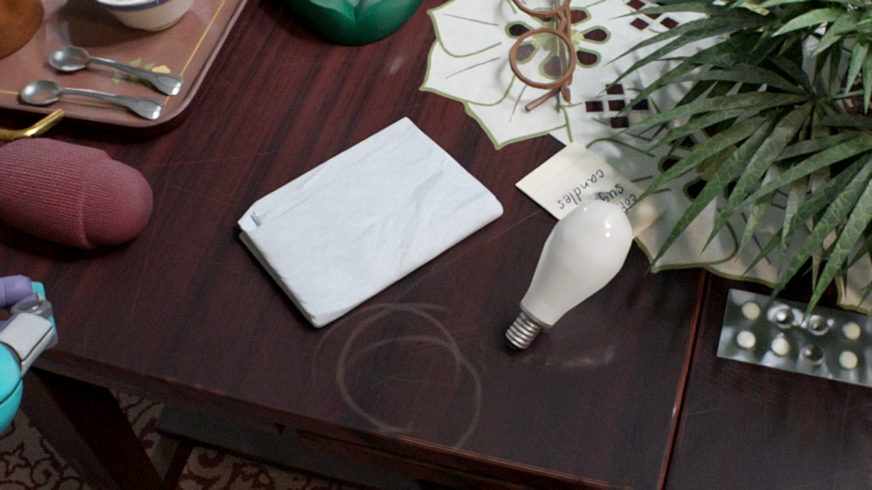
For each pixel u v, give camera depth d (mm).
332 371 593
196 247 650
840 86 602
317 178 665
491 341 598
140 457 959
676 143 594
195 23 765
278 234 635
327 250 624
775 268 611
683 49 720
